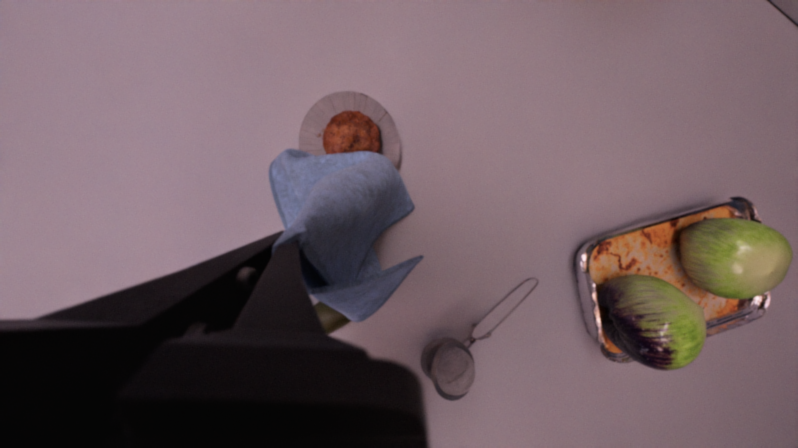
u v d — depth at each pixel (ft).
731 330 1.221
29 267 0.888
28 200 0.879
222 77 0.928
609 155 1.110
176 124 0.919
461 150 1.038
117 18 0.884
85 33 0.875
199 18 0.912
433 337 1.060
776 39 1.177
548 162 1.081
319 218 0.371
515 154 1.063
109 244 0.912
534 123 1.067
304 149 0.961
